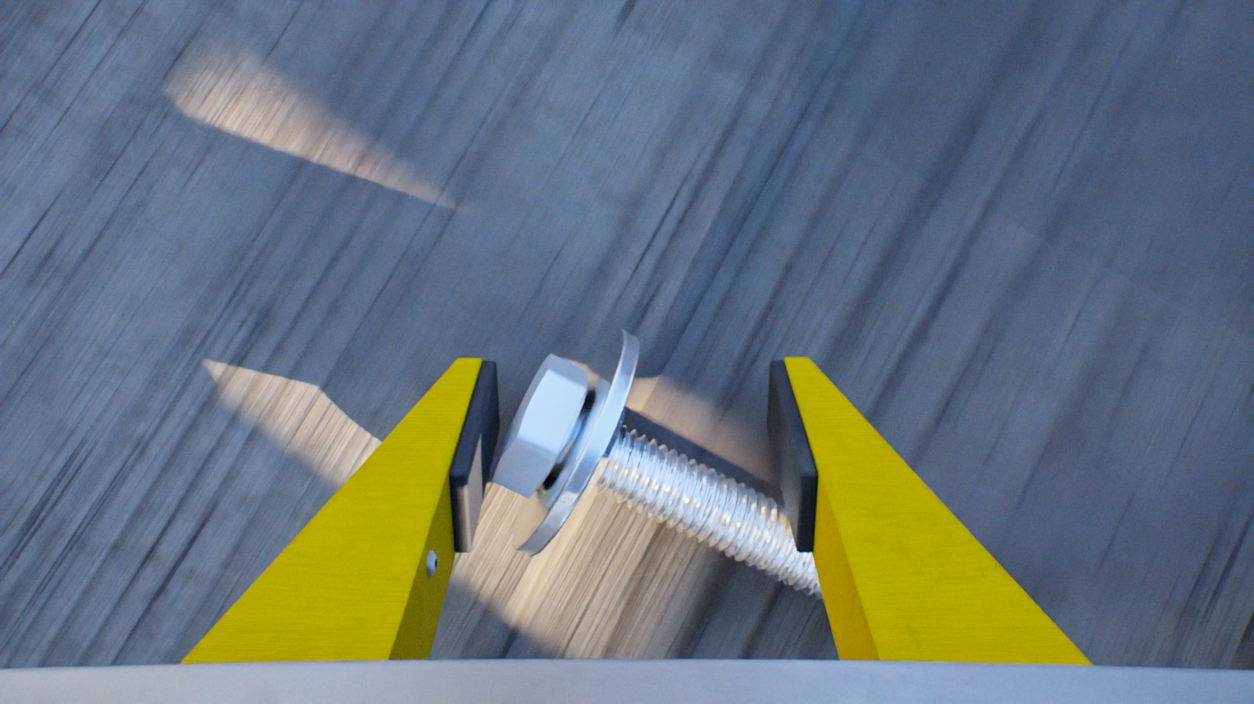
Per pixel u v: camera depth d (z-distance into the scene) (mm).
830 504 123
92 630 161
